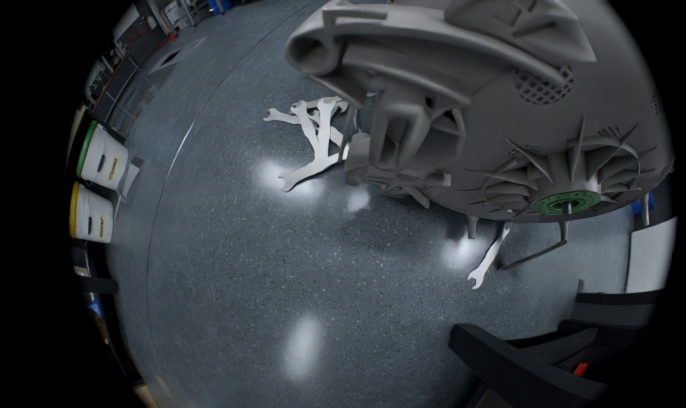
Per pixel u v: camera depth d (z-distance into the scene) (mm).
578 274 380
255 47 552
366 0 706
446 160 141
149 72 600
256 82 491
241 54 541
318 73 77
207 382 226
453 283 374
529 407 56
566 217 223
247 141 433
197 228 365
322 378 297
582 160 104
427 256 387
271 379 280
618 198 98
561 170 123
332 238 386
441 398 284
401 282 371
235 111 458
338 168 425
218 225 373
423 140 127
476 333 269
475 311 357
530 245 403
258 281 350
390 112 97
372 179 213
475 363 206
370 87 99
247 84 489
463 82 79
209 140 430
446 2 55
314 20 56
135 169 379
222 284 337
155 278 300
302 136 442
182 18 692
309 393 279
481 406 130
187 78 516
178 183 390
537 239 408
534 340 324
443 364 318
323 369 305
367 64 70
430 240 396
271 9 685
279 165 420
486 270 383
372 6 57
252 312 329
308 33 55
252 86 486
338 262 375
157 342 215
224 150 423
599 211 153
